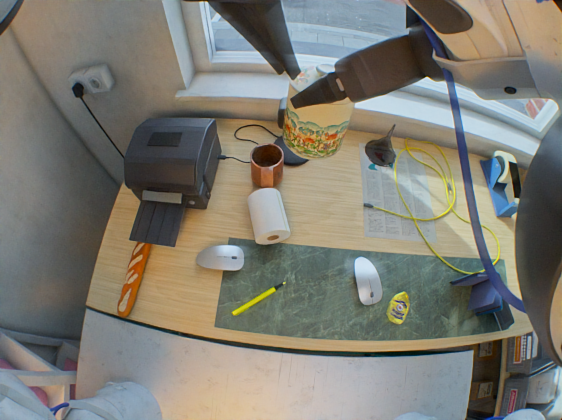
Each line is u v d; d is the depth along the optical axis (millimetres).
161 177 552
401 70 150
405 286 574
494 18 72
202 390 492
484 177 716
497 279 97
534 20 52
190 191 566
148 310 548
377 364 516
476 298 521
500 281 96
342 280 583
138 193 602
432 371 499
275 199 589
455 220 648
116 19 477
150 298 561
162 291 569
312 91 214
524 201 61
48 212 809
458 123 119
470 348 1248
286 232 574
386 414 462
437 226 640
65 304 907
